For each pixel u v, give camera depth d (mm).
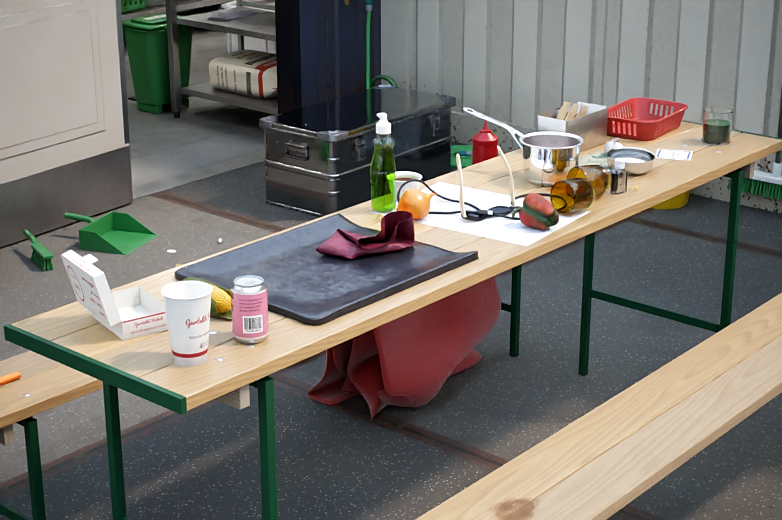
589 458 2928
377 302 2905
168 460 3928
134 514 3658
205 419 4161
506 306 4549
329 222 3337
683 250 5504
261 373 2628
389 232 3221
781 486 3792
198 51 8892
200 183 6318
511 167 3797
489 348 4636
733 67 5918
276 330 2770
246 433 4078
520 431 4089
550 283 5178
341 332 2774
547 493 2794
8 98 5398
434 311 4255
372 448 3993
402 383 4086
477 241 3250
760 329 3556
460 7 6746
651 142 4025
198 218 5867
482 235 3287
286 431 4090
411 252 3174
